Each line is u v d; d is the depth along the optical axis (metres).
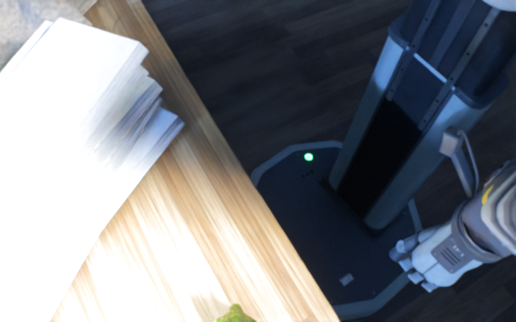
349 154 1.064
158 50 0.590
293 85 1.730
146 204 0.484
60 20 0.404
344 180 1.155
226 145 0.525
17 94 0.360
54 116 0.352
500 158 1.627
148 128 0.453
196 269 0.453
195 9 1.904
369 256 1.163
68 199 0.372
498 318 1.334
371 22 1.928
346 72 1.778
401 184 0.954
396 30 0.727
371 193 1.078
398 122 0.847
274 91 1.711
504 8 0.352
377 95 0.855
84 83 0.369
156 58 0.583
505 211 0.184
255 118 1.647
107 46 0.390
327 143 1.325
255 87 1.715
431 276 0.468
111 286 0.438
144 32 0.604
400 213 1.206
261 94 1.701
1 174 0.324
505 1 0.344
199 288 0.444
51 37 0.393
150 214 0.478
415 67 0.729
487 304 1.356
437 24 0.646
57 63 0.378
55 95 0.362
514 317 1.337
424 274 0.475
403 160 0.900
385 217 1.104
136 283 0.442
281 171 1.269
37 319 0.397
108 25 0.608
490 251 0.391
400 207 1.053
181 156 0.515
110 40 0.394
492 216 0.220
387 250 1.173
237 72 1.746
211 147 0.522
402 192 0.974
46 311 0.404
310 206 1.223
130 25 0.610
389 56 0.767
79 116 0.353
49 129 0.346
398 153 0.901
